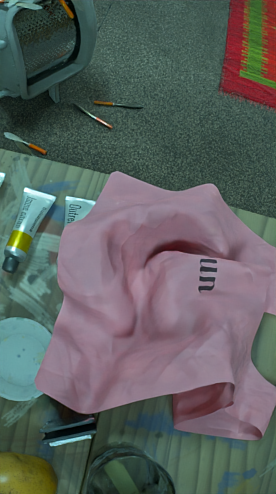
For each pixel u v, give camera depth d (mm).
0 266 411
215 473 367
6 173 449
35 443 353
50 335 371
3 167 451
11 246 397
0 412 358
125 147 1358
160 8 1658
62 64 1261
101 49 1509
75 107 1388
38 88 1226
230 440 382
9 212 433
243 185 1377
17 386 364
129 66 1495
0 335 374
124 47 1530
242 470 371
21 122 1335
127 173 1324
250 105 1516
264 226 475
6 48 998
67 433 309
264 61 1625
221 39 1637
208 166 1382
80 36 1155
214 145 1418
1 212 432
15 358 376
